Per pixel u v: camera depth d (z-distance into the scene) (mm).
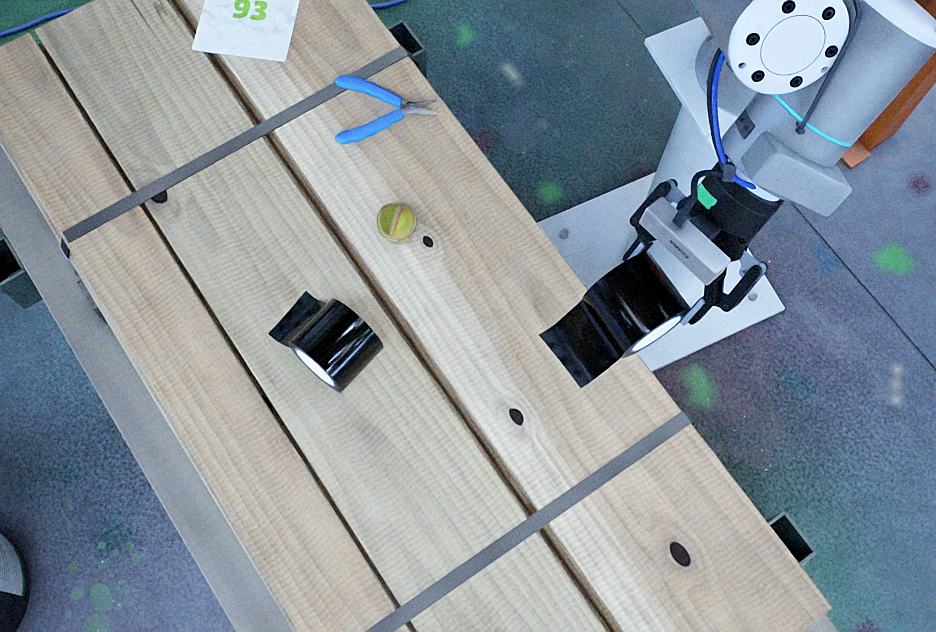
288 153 1381
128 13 1437
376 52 1428
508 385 1266
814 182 903
